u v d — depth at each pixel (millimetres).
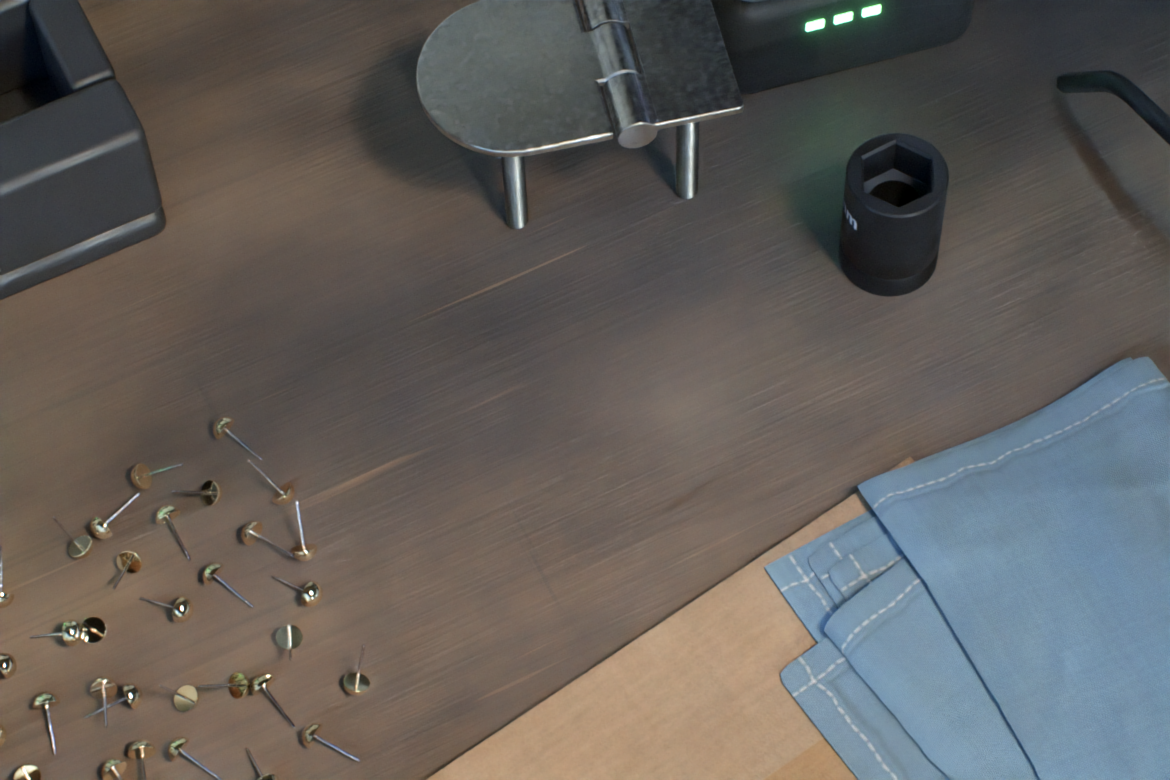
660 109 765
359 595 753
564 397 781
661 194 813
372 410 781
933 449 771
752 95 829
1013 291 795
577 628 747
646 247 804
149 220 797
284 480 771
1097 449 759
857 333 789
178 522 765
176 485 770
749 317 792
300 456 774
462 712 737
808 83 831
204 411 781
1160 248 801
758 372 784
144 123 829
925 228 770
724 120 825
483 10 783
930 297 794
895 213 762
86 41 781
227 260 805
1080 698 720
